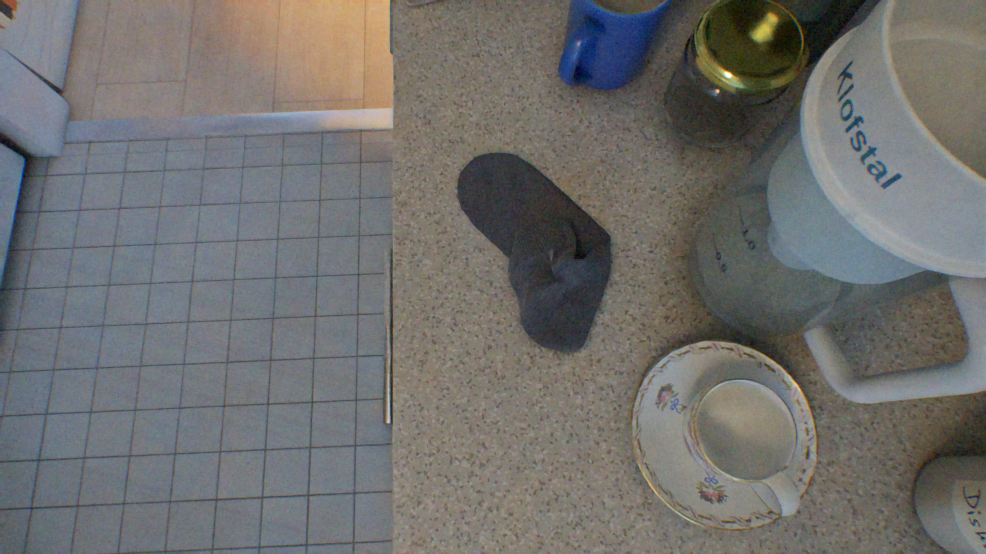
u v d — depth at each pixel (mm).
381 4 1630
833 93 259
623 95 513
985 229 225
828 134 262
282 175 1486
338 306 1390
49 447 1303
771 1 428
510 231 475
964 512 370
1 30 1389
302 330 1374
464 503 420
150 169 1492
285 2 1633
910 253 255
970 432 432
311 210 1459
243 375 1346
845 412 436
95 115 1536
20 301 1397
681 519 416
